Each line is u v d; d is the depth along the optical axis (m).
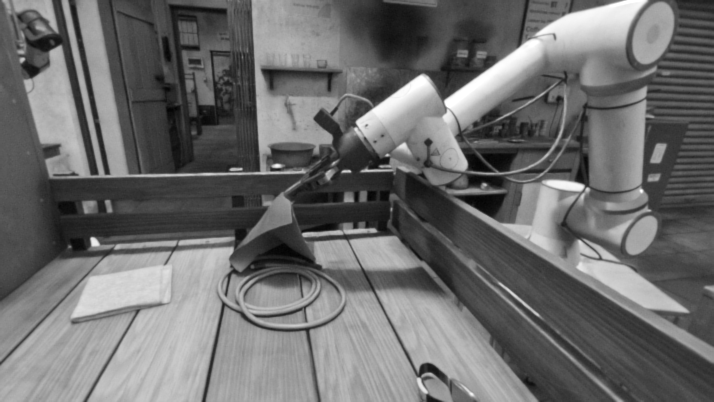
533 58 0.687
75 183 0.638
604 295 0.312
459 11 2.462
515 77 0.684
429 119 0.537
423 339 0.477
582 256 0.952
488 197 2.624
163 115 3.616
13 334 0.461
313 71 2.255
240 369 0.416
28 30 1.449
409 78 2.536
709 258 2.498
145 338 0.461
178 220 0.704
